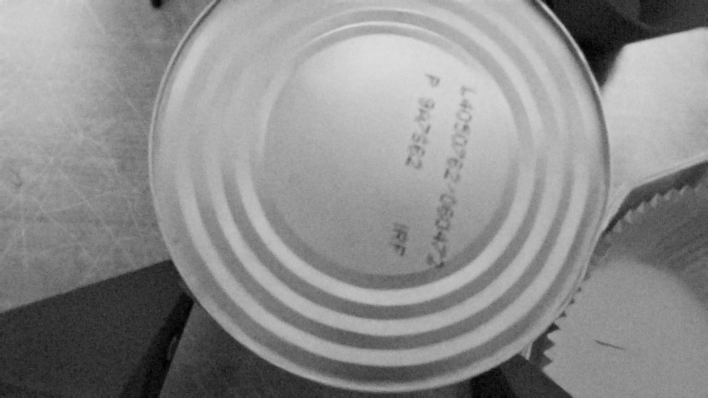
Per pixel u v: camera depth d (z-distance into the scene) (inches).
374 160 3.54
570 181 3.65
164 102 3.51
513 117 3.68
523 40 3.76
